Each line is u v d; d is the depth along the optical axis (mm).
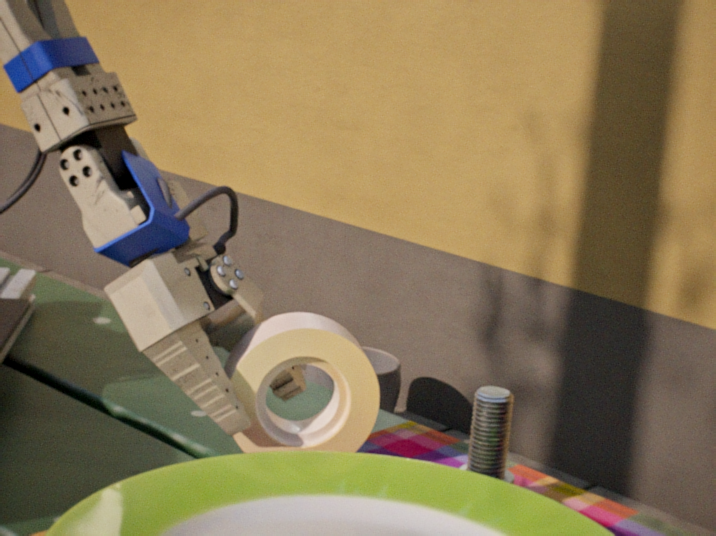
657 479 2617
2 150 3990
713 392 2515
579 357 2706
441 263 2917
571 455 2746
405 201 2968
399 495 711
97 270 3746
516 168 2758
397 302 3015
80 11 3666
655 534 735
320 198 3140
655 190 2549
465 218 2861
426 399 2990
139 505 667
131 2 3518
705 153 2472
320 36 3082
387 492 713
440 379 2957
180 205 776
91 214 742
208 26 3330
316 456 737
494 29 2755
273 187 3241
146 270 726
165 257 737
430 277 2943
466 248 2869
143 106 3533
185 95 3417
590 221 2654
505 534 678
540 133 2709
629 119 2569
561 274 2714
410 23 2901
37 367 913
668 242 2544
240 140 3300
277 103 3200
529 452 2817
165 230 734
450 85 2848
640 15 2528
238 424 746
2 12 740
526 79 2717
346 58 3036
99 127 748
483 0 2765
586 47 2615
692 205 2501
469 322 2884
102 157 747
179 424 835
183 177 3456
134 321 734
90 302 1064
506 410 725
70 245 3817
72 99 735
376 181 3018
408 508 703
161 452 791
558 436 2762
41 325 999
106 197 737
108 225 740
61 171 745
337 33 3046
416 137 2926
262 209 3273
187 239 770
